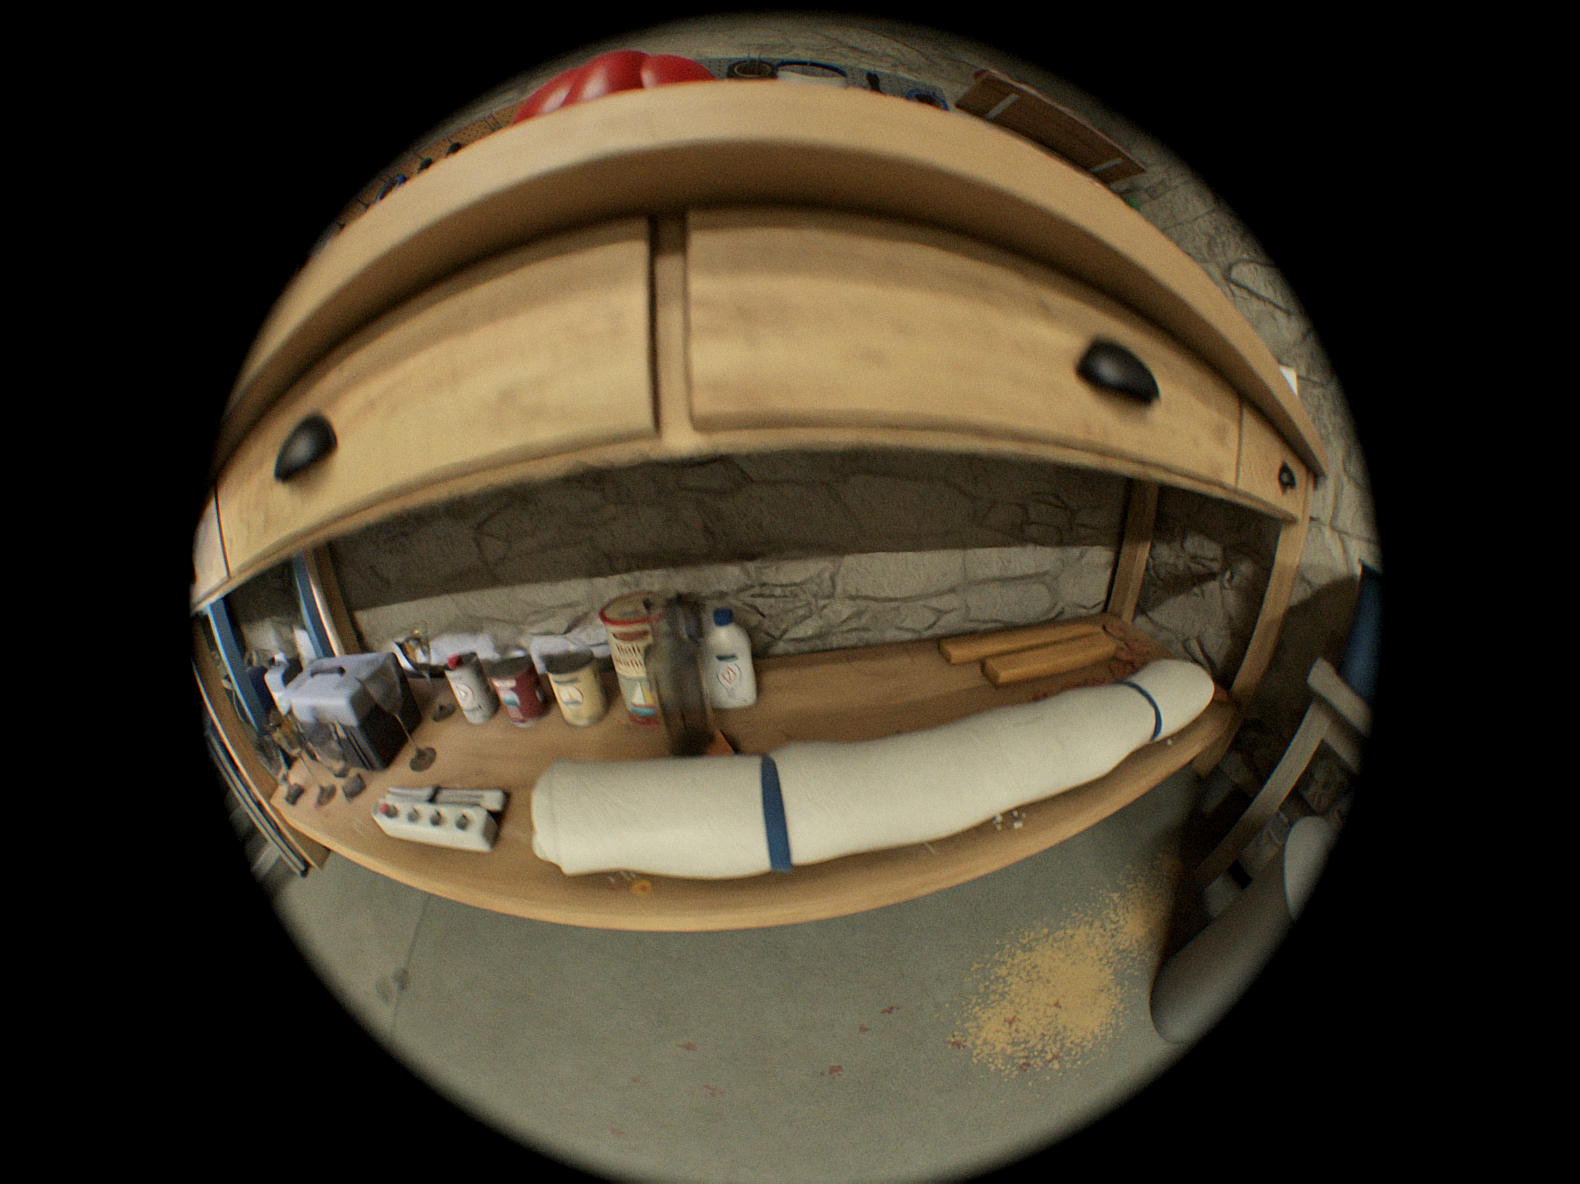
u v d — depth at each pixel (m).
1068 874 0.539
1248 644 0.560
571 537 0.777
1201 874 0.374
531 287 0.130
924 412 0.189
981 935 0.477
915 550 0.904
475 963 0.361
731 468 0.774
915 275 0.156
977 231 0.139
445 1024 0.212
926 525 0.883
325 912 0.243
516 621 0.829
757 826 0.401
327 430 0.119
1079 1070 0.172
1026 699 0.701
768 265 0.148
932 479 0.839
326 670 0.445
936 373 0.181
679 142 0.076
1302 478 0.271
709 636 0.680
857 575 0.909
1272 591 0.427
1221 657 0.660
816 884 0.409
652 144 0.074
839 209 0.138
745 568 0.865
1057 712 0.502
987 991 0.377
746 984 0.441
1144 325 0.169
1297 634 0.386
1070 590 1.029
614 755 0.614
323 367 0.099
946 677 0.796
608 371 0.160
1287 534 0.363
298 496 0.127
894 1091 0.247
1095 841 0.586
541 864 0.401
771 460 0.779
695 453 0.751
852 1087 0.264
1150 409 0.199
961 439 0.211
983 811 0.419
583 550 0.793
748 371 0.171
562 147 0.064
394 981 0.227
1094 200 0.088
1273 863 0.146
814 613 0.933
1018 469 0.853
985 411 0.192
